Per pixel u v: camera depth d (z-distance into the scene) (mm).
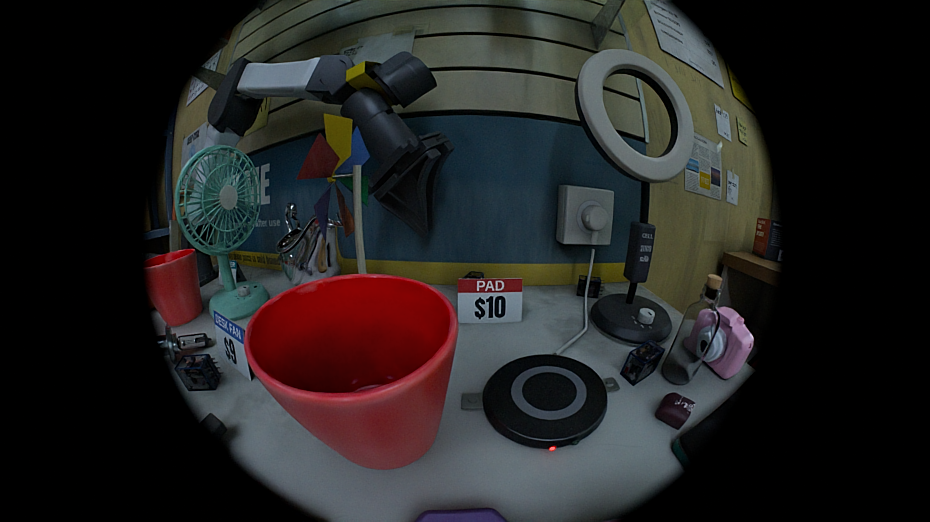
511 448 101
